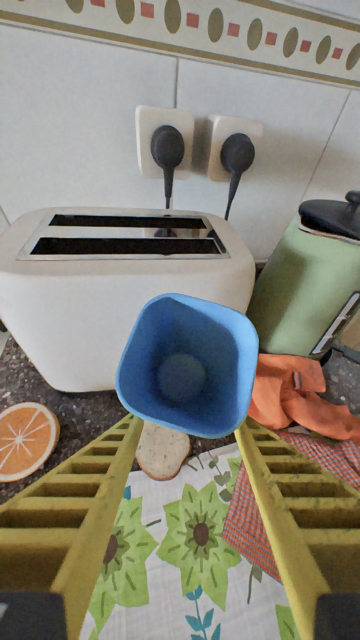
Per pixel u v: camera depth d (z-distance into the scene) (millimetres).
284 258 260
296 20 239
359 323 789
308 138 326
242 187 355
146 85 248
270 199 381
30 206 308
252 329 108
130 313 187
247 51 247
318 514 60
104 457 80
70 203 316
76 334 194
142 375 137
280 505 60
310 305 258
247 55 249
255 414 286
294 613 51
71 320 182
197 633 165
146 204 341
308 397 310
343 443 257
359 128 332
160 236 215
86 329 191
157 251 224
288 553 53
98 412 272
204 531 205
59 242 200
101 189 312
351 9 243
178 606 173
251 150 251
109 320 189
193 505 217
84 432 255
